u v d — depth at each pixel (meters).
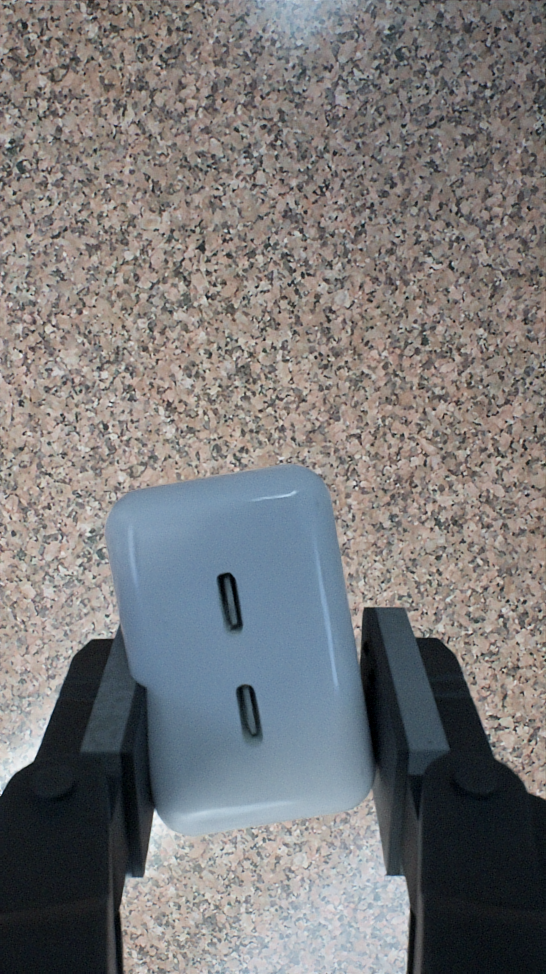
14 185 0.407
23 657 0.434
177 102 0.401
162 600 0.109
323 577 0.110
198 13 0.396
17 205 0.408
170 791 0.111
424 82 0.398
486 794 0.090
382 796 0.112
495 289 0.409
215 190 0.405
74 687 0.117
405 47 0.396
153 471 0.422
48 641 0.433
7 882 0.080
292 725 0.110
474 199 0.404
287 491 0.109
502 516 0.422
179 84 0.400
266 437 0.419
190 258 0.409
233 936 0.451
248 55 0.398
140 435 0.420
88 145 0.404
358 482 0.421
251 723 0.113
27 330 0.415
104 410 0.419
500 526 0.423
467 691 0.117
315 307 0.411
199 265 0.410
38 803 0.090
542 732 0.435
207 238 0.408
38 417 0.420
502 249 0.407
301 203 0.405
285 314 0.412
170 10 0.396
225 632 0.110
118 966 0.093
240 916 0.450
